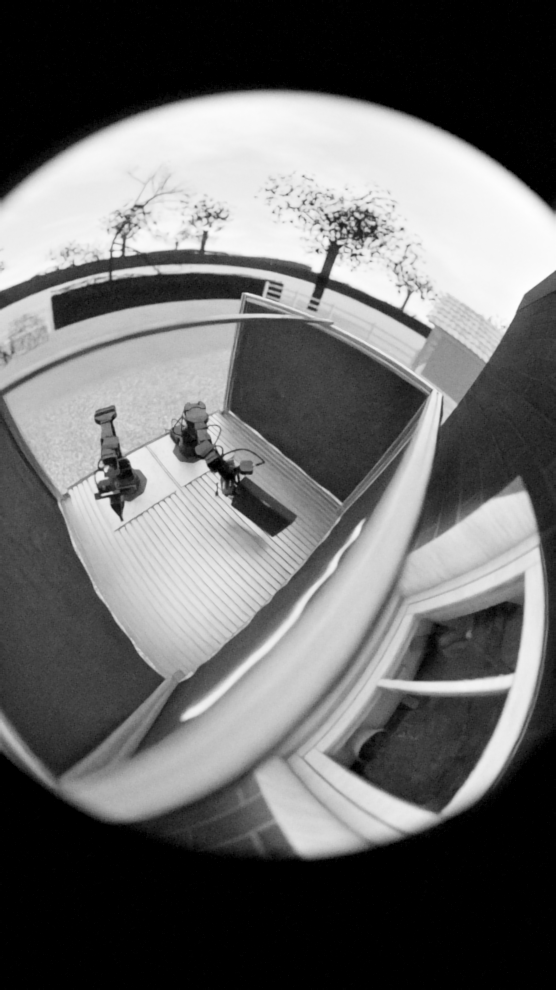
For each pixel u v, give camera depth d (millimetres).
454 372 7488
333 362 931
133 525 938
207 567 925
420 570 490
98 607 583
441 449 881
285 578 980
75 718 99
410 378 710
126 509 964
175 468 1189
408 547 197
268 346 1112
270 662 128
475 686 130
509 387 408
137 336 333
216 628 768
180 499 1098
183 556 925
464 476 478
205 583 885
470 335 4277
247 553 1026
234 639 680
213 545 996
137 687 364
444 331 4557
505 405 401
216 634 752
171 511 1054
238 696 99
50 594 328
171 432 1293
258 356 1189
